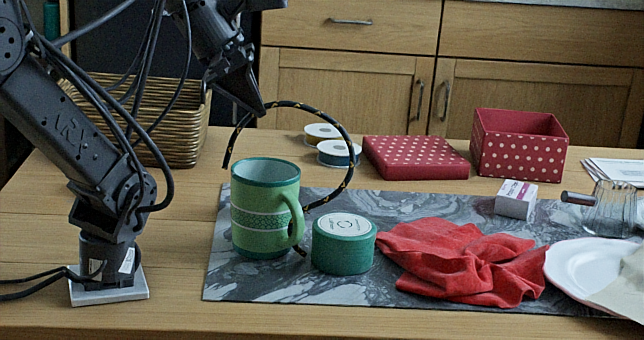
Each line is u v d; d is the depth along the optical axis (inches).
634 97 98.73
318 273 41.37
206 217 46.72
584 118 99.61
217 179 52.03
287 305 38.50
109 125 34.51
